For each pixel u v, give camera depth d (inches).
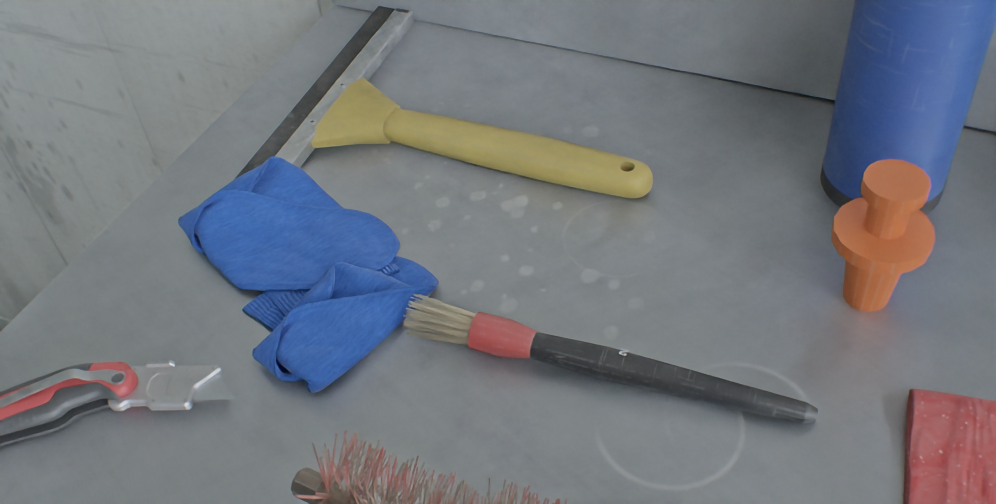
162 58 41.98
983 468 19.36
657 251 24.70
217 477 21.08
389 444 21.31
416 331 23.52
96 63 44.40
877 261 20.90
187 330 24.16
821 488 19.68
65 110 48.24
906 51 21.17
